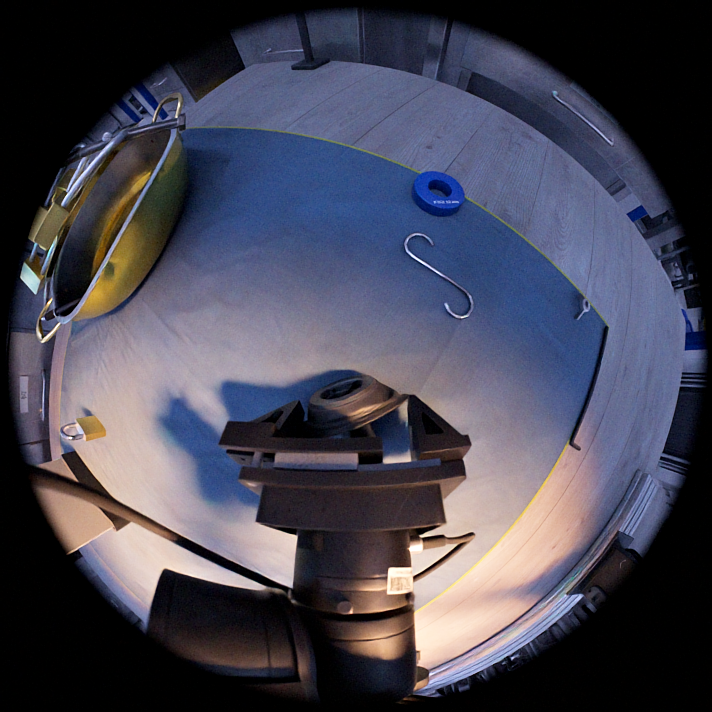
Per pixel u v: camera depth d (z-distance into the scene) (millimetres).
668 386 153
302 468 91
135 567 189
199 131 204
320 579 57
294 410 141
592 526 158
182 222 195
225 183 194
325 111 193
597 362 168
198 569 182
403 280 181
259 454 99
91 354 200
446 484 85
